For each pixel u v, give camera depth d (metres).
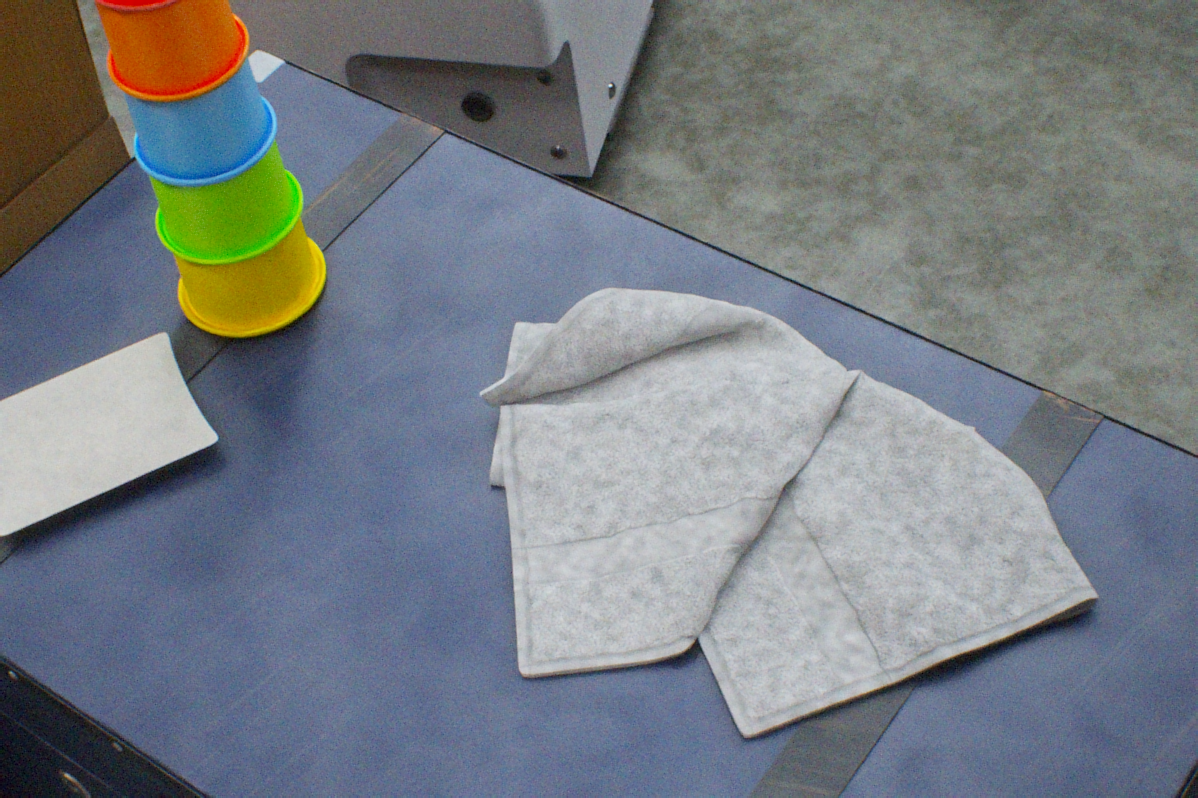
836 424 1.180
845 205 2.019
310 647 1.149
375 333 1.302
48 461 1.236
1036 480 1.162
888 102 2.109
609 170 2.093
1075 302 1.900
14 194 1.499
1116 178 1.998
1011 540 1.122
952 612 1.097
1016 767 1.047
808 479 1.157
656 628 1.120
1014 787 1.040
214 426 1.267
